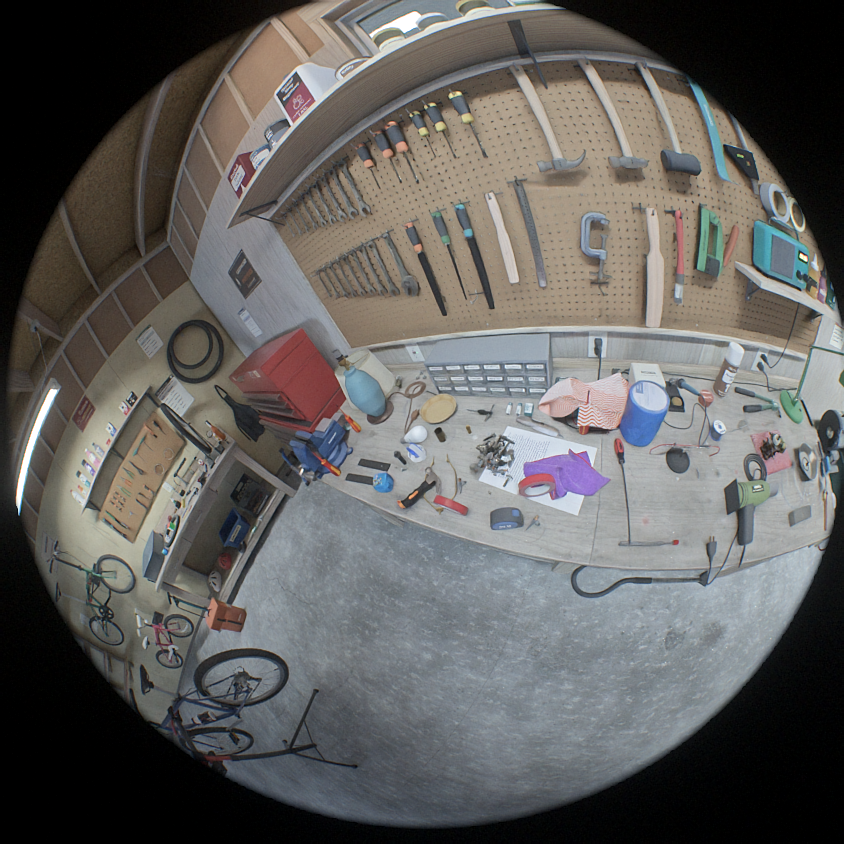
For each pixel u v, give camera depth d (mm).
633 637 519
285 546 1790
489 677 694
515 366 724
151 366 1249
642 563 322
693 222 224
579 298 604
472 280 724
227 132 324
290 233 785
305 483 2233
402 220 632
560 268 564
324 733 430
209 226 850
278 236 805
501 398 855
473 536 562
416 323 968
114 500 780
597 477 498
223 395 1986
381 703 666
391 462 849
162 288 1197
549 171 359
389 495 752
